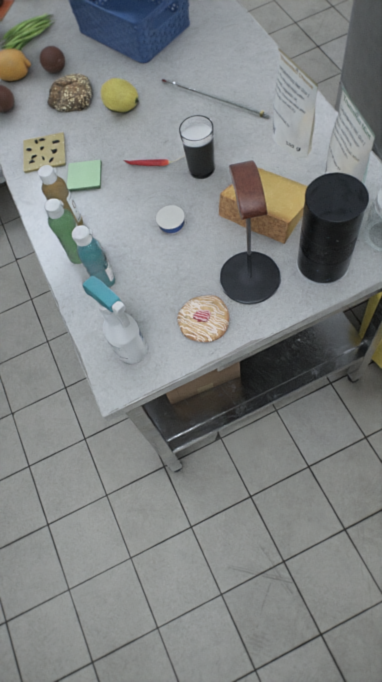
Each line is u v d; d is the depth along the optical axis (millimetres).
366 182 1098
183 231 1103
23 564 1624
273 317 993
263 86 1252
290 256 1045
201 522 1611
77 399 1834
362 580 1492
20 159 1250
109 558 1600
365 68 1746
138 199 1154
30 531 1663
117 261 1091
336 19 2492
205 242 1084
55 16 1467
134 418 1113
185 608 1517
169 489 1665
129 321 829
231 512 1613
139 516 1642
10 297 2051
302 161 1142
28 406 1846
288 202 1061
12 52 1315
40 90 1345
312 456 1654
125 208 1148
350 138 976
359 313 1840
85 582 1580
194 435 1486
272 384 1520
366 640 1430
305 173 1127
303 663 1426
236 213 1069
